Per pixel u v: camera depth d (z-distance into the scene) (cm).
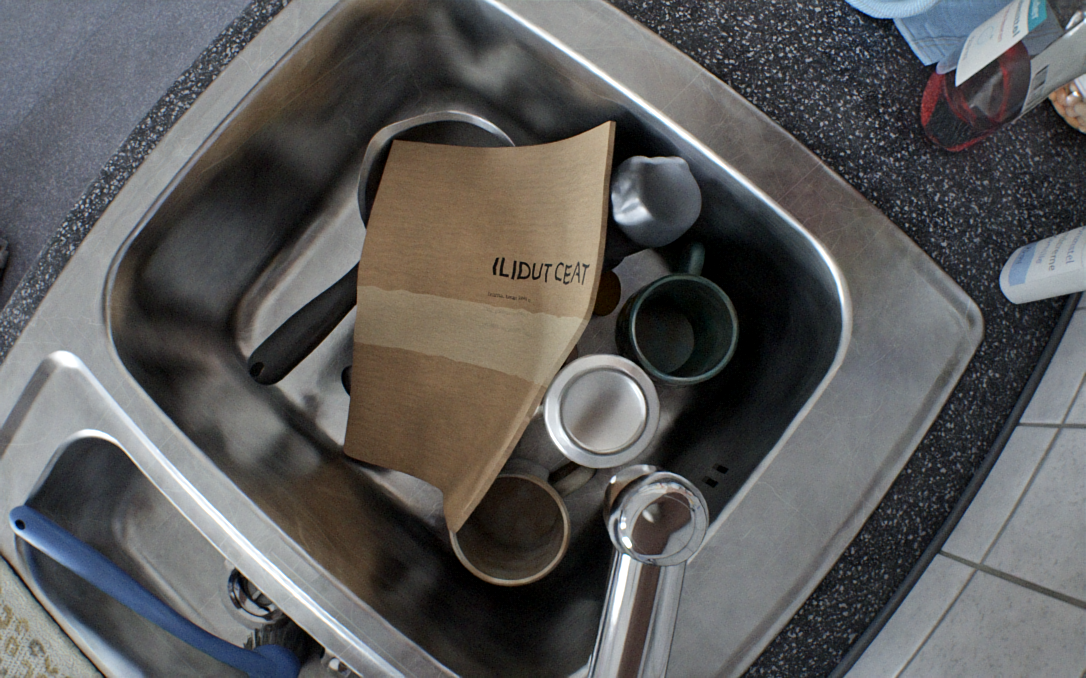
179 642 38.0
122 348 33.2
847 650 30.4
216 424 35.9
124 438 32.3
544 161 41.7
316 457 43.8
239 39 34.3
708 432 42.8
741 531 31.1
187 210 35.9
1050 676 18.0
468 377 44.2
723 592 30.7
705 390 48.0
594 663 15.1
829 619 30.6
